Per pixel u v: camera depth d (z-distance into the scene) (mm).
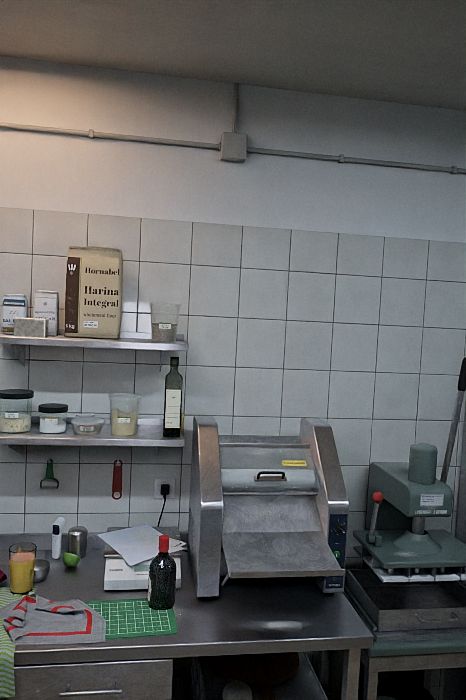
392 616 1981
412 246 2412
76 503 2259
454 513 2526
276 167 2296
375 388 2428
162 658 1639
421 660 1957
